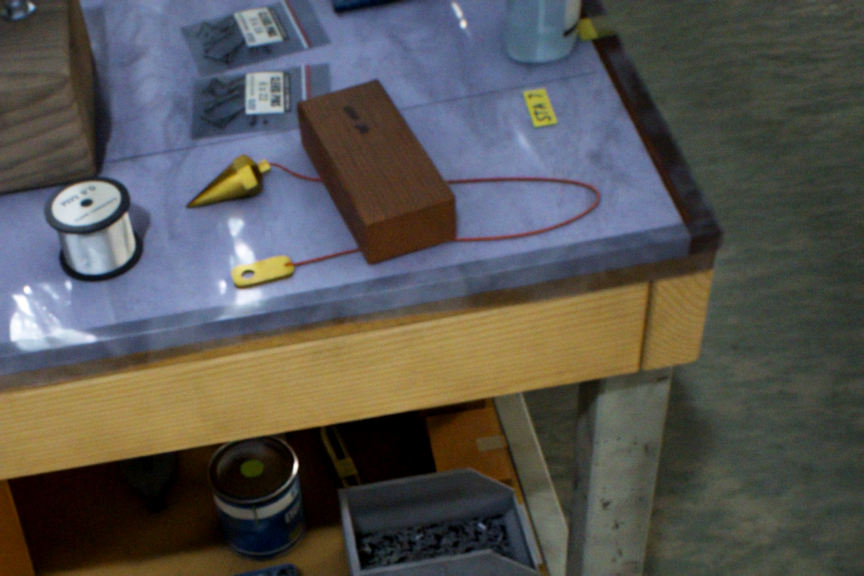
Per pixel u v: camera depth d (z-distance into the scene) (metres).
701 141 2.359
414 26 1.161
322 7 1.203
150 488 1.677
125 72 1.178
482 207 0.986
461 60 1.116
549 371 1.018
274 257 0.977
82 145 1.049
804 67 2.456
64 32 1.047
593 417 1.124
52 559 1.643
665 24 2.612
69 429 1.012
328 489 1.656
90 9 1.258
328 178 1.005
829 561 1.746
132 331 0.949
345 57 1.145
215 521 1.647
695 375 1.995
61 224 0.964
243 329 0.953
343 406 1.023
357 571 1.426
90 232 0.957
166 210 1.038
